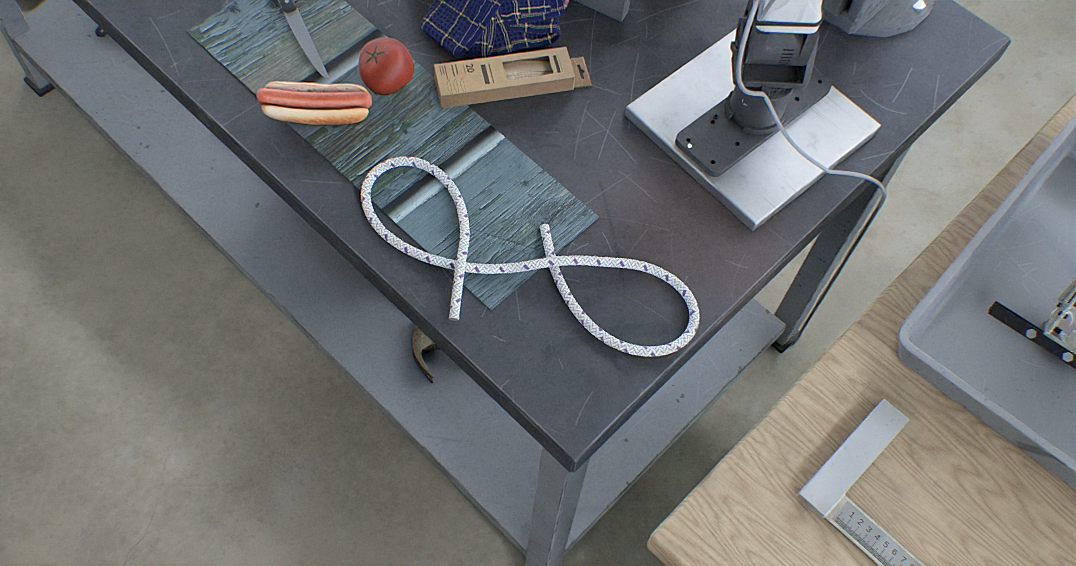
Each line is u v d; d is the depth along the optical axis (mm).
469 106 1250
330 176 1195
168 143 2021
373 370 1821
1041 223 1206
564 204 1189
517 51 1293
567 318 1124
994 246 1189
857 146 1234
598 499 1732
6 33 2109
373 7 1314
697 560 1009
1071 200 1223
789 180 1199
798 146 1222
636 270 1156
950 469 1065
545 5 1284
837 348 1122
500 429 1780
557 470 1256
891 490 1051
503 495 1727
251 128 1220
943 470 1064
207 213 1953
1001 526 1040
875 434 1065
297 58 1268
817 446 1069
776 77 1168
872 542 1020
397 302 1146
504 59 1255
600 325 1122
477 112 1247
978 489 1056
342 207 1176
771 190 1192
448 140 1223
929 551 1025
